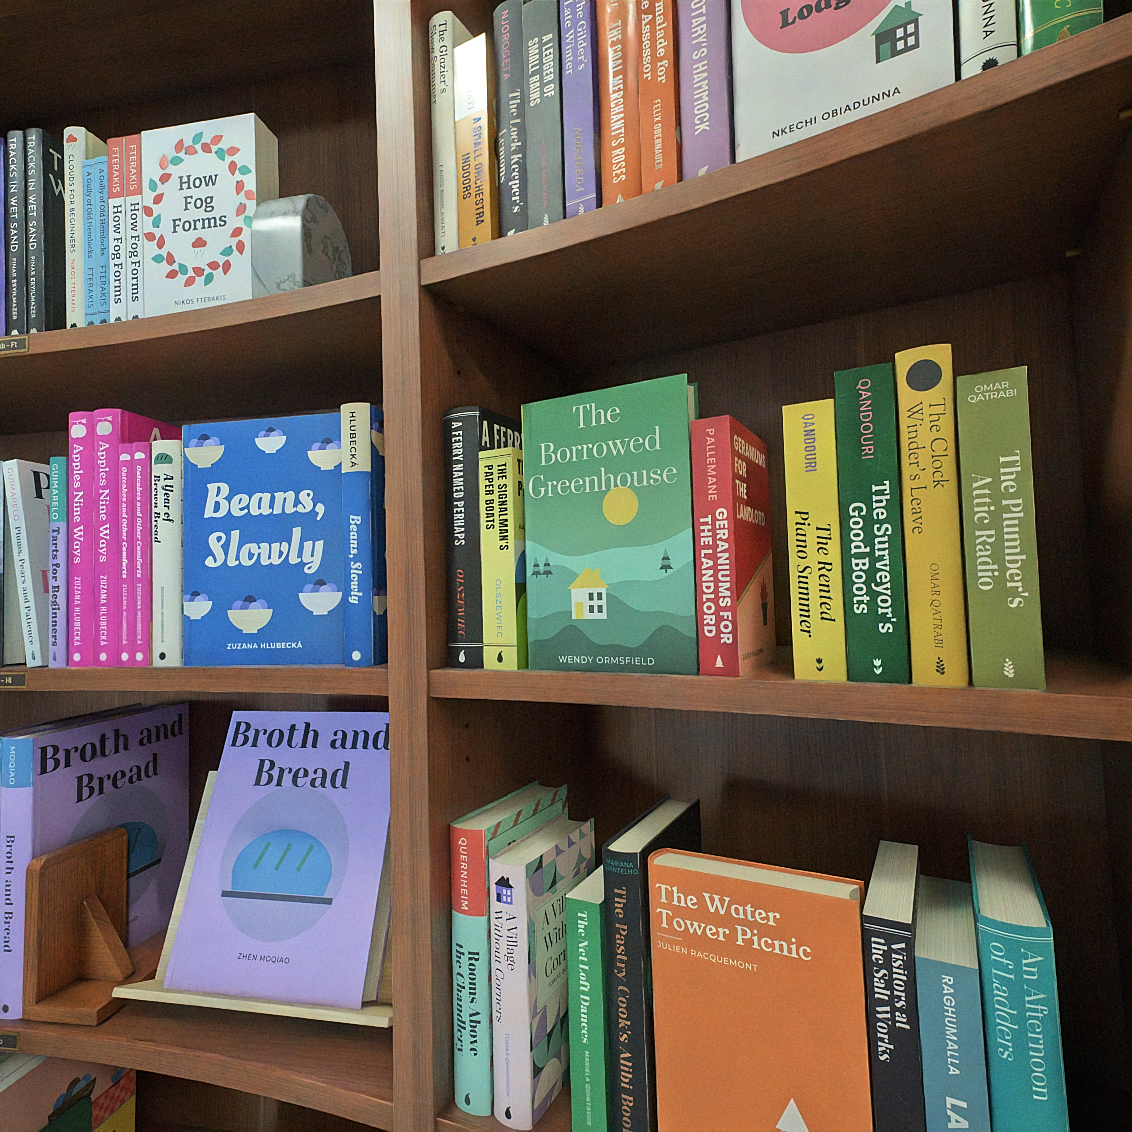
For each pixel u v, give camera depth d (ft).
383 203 2.139
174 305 2.500
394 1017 2.031
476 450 2.071
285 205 2.405
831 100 1.608
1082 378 2.040
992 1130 1.444
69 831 2.732
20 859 2.571
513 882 1.958
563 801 2.433
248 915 2.566
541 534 1.963
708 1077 1.693
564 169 1.962
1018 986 1.386
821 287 2.197
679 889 1.739
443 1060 2.018
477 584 2.053
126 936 2.980
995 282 2.211
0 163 2.707
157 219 2.527
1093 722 1.286
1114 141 1.529
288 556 2.370
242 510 2.413
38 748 2.621
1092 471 1.968
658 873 1.768
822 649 1.586
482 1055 1.989
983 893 1.551
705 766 2.654
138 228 2.554
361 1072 2.177
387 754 2.694
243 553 2.405
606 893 1.840
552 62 1.974
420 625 2.040
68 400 3.177
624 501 1.839
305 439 2.375
